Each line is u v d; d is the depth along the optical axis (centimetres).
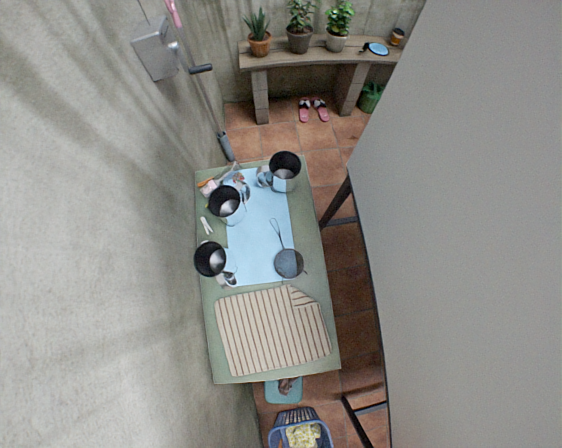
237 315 72.5
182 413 43.3
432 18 20.3
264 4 105.4
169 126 67.6
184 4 81.5
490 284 20.1
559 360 9.9
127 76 42.5
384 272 50.3
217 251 75.1
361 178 57.3
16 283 15.6
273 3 105.5
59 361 18.4
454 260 26.6
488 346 19.4
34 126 19.4
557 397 8.9
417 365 36.1
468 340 23.2
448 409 25.0
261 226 80.9
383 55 122.8
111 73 36.3
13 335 13.4
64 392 17.2
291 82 172.3
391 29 125.4
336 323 137.2
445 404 26.0
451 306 27.3
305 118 175.9
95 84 31.7
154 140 56.7
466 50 17.5
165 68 52.4
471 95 19.1
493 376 17.7
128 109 43.7
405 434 37.7
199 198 84.4
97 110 33.0
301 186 85.3
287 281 76.1
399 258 42.6
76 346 22.2
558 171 11.0
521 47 11.1
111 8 32.1
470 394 21.0
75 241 26.7
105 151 35.7
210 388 64.6
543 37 8.7
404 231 39.7
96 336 26.7
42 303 18.7
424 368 33.6
